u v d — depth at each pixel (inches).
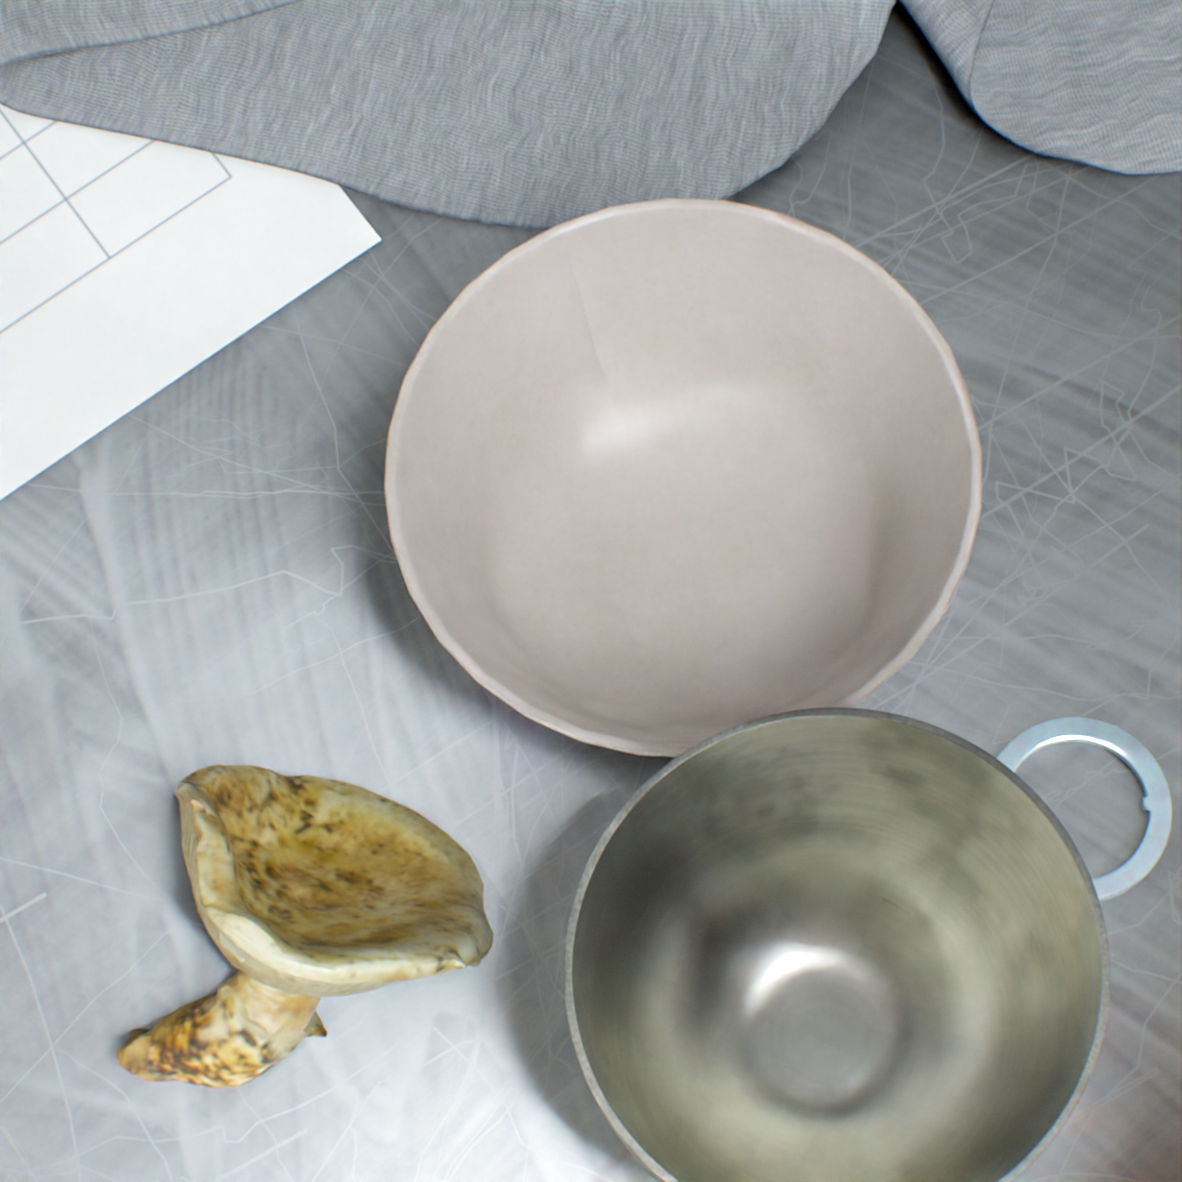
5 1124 20.35
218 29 22.76
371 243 22.23
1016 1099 19.28
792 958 20.36
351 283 22.18
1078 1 22.56
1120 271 21.95
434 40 22.68
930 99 22.45
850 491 20.93
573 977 17.98
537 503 21.09
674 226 20.20
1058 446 21.54
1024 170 22.23
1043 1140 17.43
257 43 22.72
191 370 22.03
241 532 21.62
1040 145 22.17
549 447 21.14
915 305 19.77
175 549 21.60
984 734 20.91
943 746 18.38
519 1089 20.28
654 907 19.73
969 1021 19.96
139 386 21.96
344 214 22.32
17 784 21.10
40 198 22.48
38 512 21.73
